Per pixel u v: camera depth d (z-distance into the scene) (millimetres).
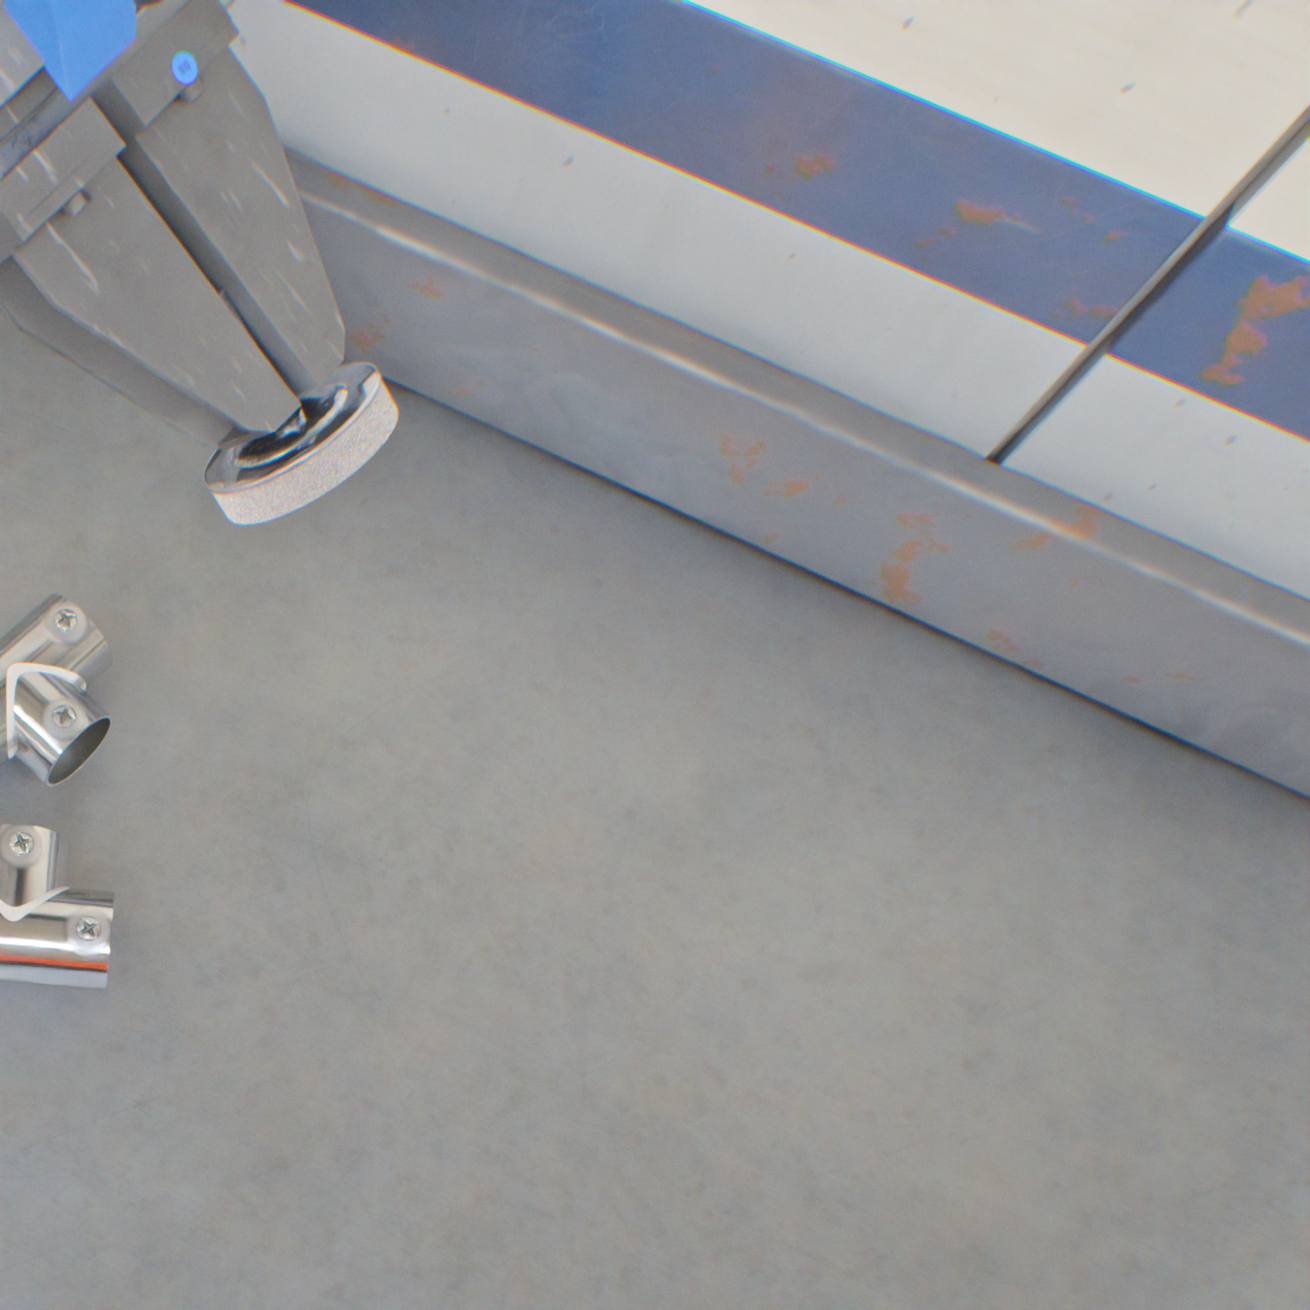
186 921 638
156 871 643
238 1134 616
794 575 683
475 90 589
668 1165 617
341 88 616
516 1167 615
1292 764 647
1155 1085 629
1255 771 660
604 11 539
